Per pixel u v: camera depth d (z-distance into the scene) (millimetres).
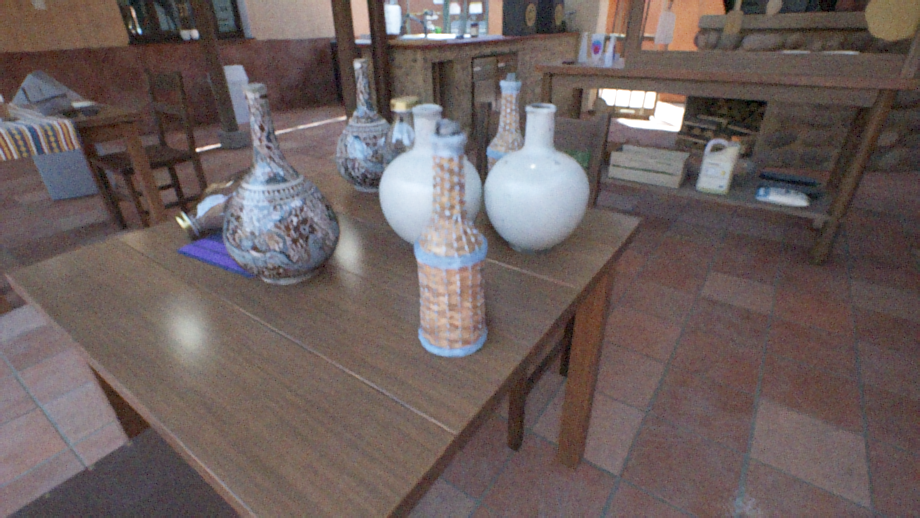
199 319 645
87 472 762
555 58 5206
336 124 5526
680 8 5975
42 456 1328
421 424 471
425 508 1165
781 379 1556
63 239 2669
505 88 849
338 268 776
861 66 1872
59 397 1540
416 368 547
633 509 1154
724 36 3531
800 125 3499
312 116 6015
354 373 541
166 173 3816
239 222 653
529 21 4621
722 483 1215
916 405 1446
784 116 3488
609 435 1358
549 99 2727
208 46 4093
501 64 4288
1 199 3304
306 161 4081
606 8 5450
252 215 648
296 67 6479
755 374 1580
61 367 1670
